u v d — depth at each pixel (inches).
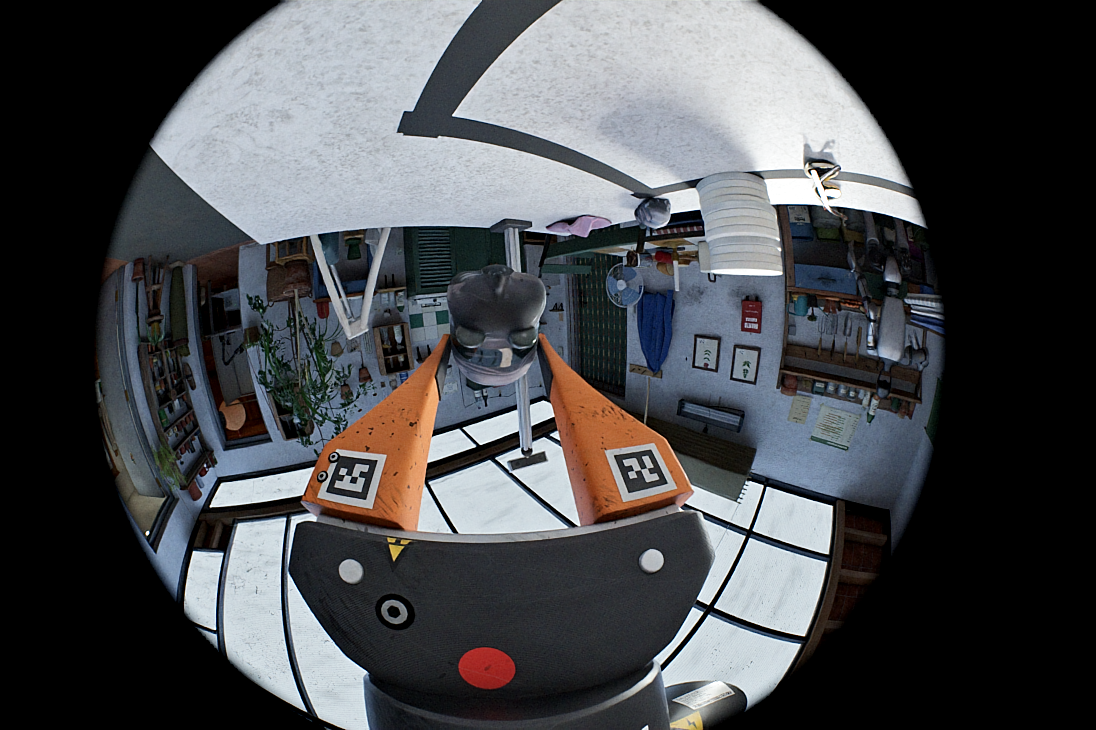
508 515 66.55
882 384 12.40
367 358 95.45
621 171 9.30
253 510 45.92
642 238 23.13
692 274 71.11
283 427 73.81
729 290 61.61
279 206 7.02
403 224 14.96
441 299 95.12
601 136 6.62
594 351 123.54
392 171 7.86
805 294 32.15
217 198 3.67
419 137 6.03
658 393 90.08
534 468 88.79
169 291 31.97
